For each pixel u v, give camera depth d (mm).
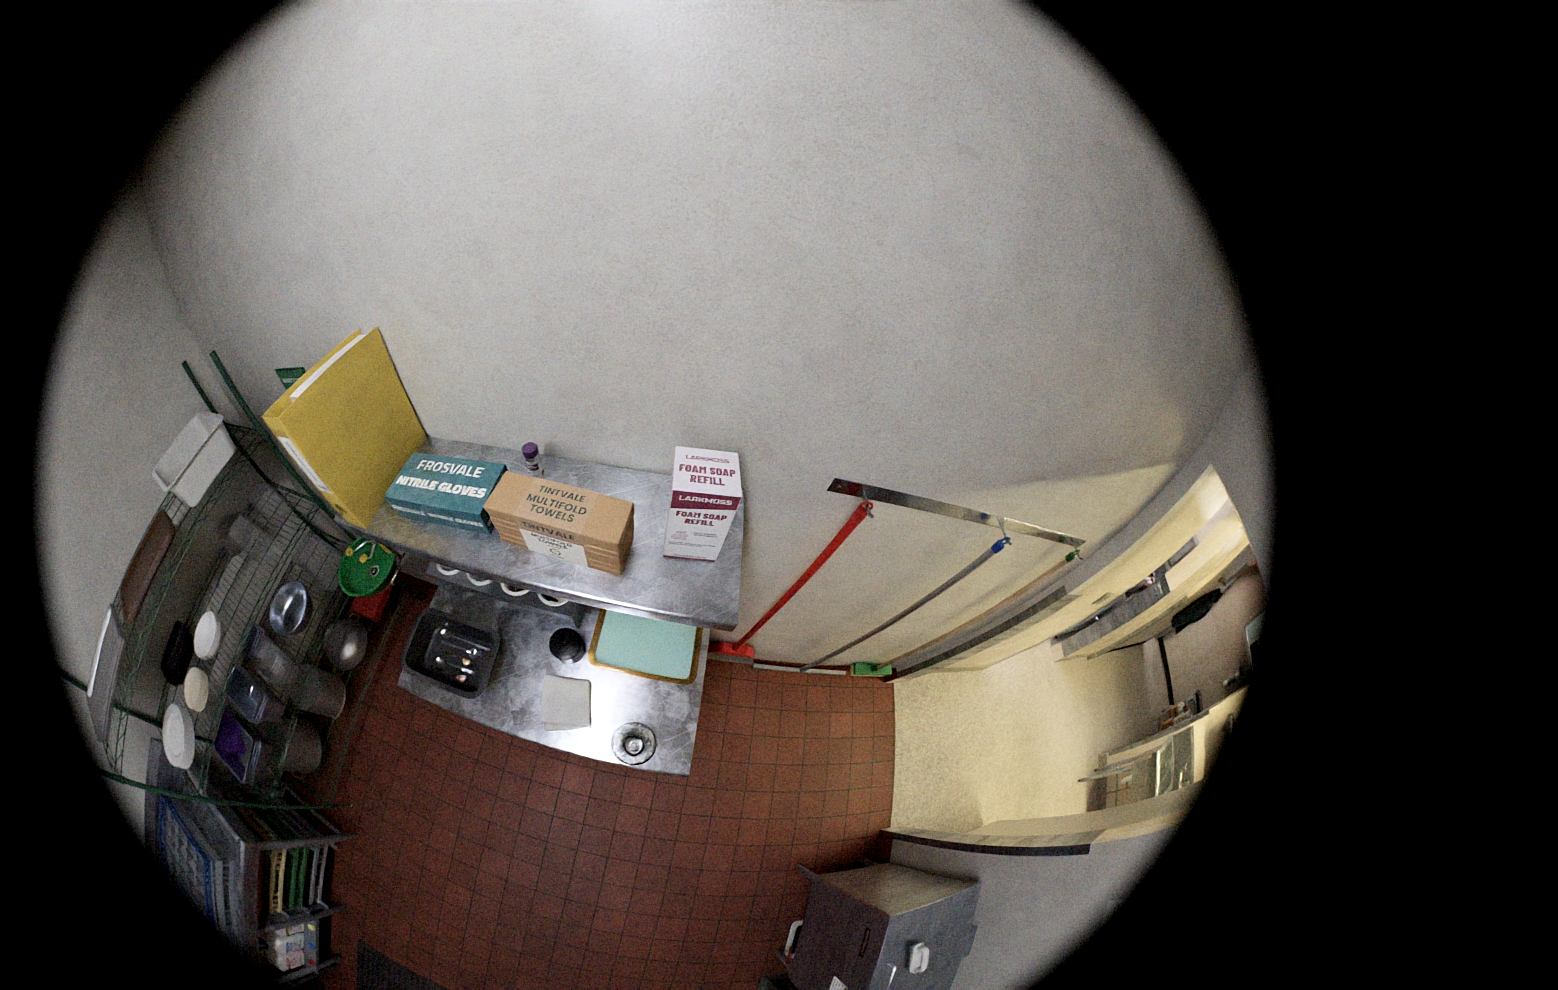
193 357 574
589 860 1142
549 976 608
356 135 231
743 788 1420
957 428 488
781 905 951
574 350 542
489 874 1005
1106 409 315
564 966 673
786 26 135
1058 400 363
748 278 405
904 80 144
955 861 608
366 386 542
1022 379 372
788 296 411
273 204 279
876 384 477
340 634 1431
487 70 197
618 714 933
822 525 775
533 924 843
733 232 360
